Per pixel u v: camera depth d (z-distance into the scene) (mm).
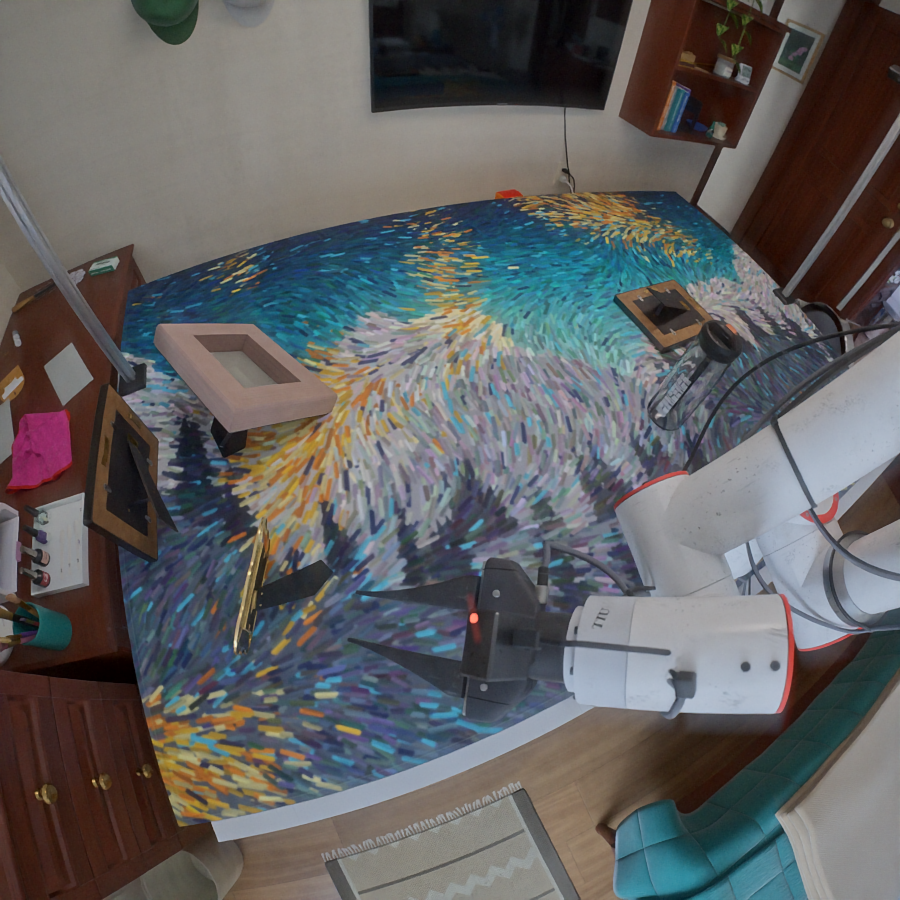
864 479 712
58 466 755
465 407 726
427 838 1019
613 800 1092
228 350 696
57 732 460
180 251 1346
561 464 683
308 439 678
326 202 1448
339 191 1429
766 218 2291
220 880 737
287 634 528
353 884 917
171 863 799
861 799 582
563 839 1026
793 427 261
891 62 1026
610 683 234
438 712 492
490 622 238
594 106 1357
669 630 228
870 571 281
